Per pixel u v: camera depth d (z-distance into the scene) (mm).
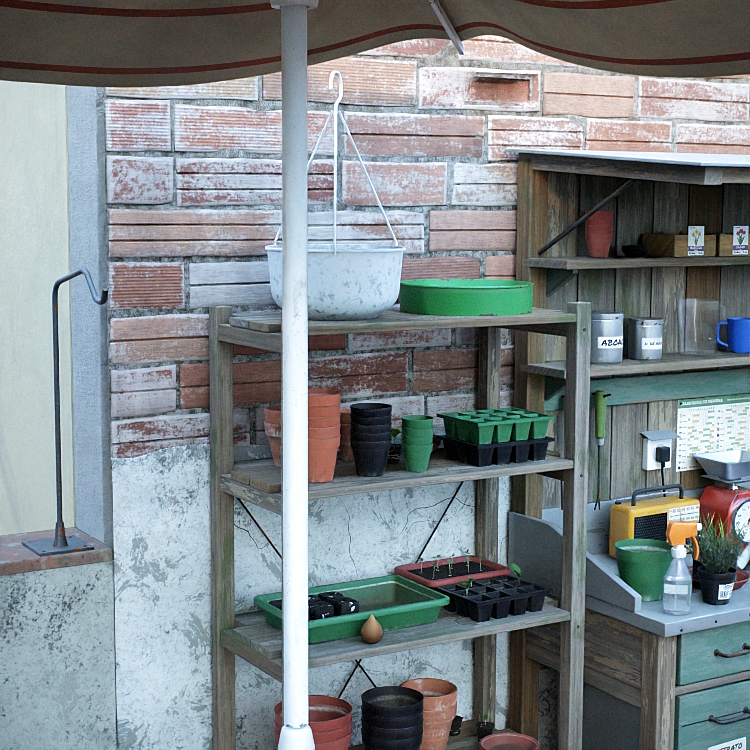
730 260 3657
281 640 3050
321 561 3367
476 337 3542
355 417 3007
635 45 2317
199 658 3229
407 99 3364
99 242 3072
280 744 1992
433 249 3450
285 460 1946
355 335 3359
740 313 3942
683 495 3768
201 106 3100
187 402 3152
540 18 2465
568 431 3238
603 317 3523
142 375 3089
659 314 3788
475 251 3517
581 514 3251
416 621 3150
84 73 2485
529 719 3657
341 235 3311
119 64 2489
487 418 3179
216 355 3112
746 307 3951
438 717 3328
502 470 3124
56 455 3058
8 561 2977
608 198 3275
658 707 3205
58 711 3071
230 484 3097
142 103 3027
